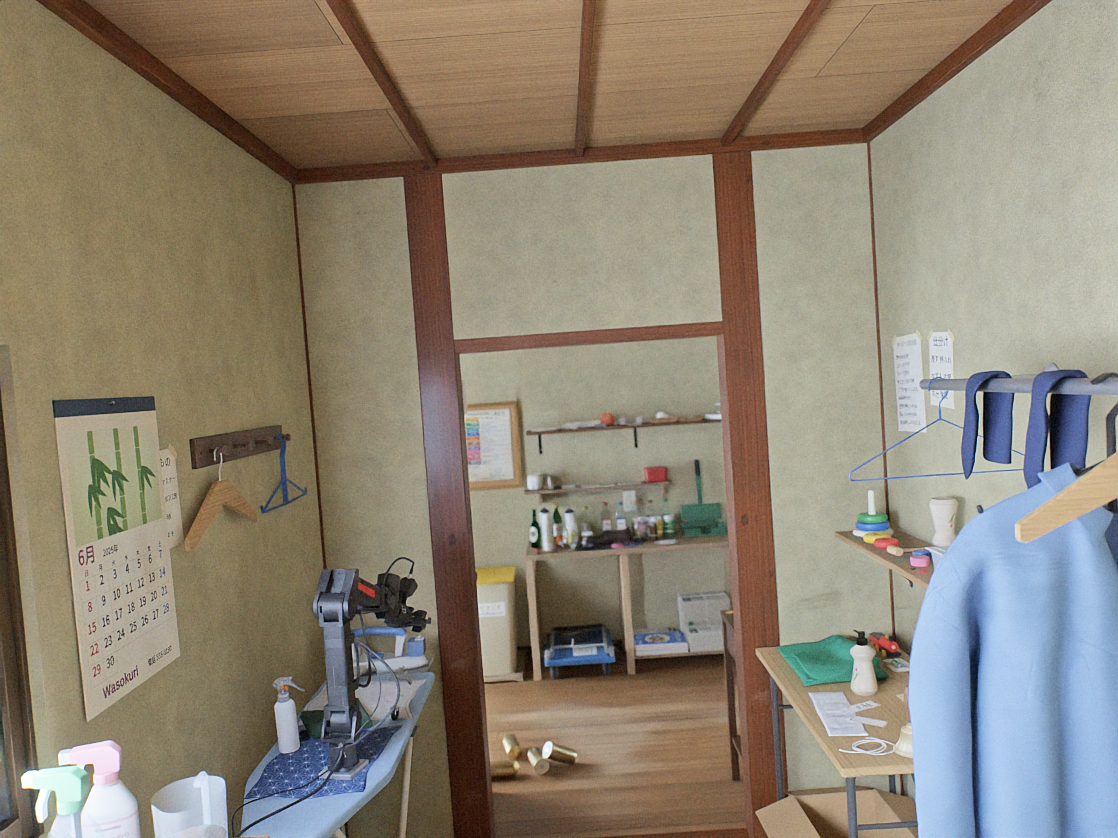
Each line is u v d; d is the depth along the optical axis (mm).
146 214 1817
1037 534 1141
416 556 2914
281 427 2540
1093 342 1713
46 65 1489
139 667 1643
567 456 5120
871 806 2798
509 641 4743
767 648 2873
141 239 1788
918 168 2469
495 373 5100
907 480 2709
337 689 1968
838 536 2806
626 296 2866
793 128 2759
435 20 1763
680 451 5112
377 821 2959
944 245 2338
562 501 5133
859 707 2329
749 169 2834
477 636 2957
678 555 5142
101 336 1606
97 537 1534
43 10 1491
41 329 1422
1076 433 1366
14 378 1343
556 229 2857
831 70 2233
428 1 1674
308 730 2216
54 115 1502
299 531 2683
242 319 2325
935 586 1252
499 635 4740
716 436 5106
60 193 1504
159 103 1915
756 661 2912
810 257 2854
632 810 3249
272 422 2506
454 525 2899
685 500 5126
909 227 2560
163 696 1747
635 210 2852
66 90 1546
